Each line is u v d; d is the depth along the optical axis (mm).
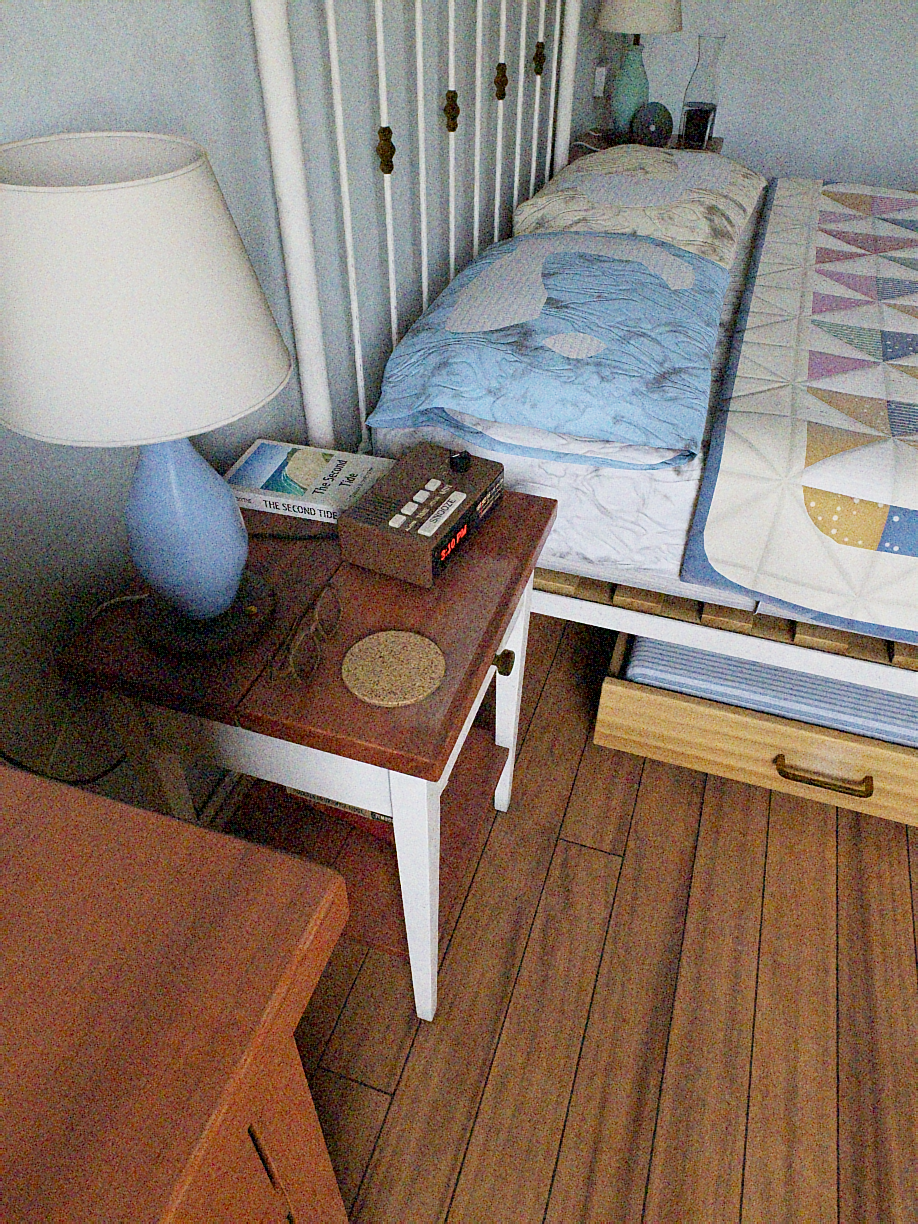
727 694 1329
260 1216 359
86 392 584
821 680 1340
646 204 1633
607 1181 1009
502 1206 990
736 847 1357
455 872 1127
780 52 2771
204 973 258
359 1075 1095
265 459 1055
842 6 2652
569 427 1102
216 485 757
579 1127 1052
